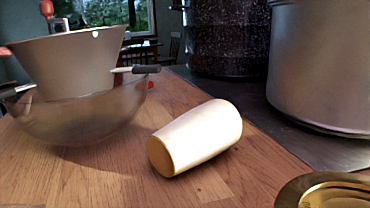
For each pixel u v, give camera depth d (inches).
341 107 12.42
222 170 12.31
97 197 11.35
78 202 11.13
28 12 172.62
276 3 14.21
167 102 22.65
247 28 23.46
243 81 27.21
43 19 177.57
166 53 209.24
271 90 17.29
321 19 11.59
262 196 10.21
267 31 23.55
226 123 11.80
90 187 12.09
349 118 12.38
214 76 29.80
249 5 22.24
